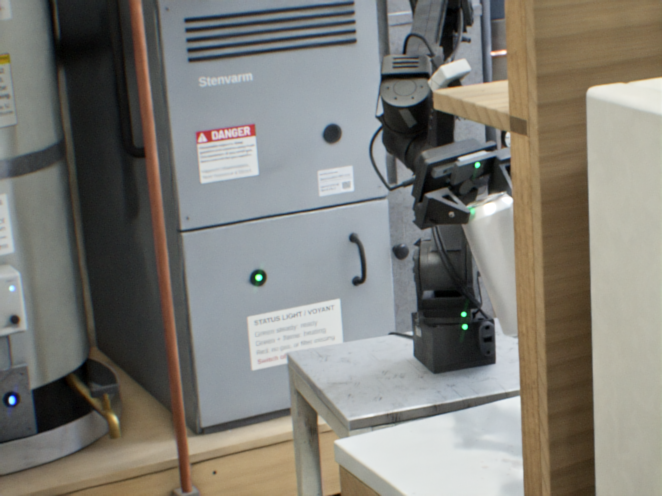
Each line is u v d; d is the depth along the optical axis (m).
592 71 1.555
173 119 3.166
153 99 3.215
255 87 3.235
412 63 1.916
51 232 3.249
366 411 2.261
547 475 1.647
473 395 2.306
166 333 3.153
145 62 2.999
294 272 3.374
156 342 3.496
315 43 3.273
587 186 1.584
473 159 1.906
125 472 3.218
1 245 3.150
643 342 1.458
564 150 1.560
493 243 1.882
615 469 1.539
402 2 3.383
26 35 3.132
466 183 1.920
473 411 2.202
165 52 3.126
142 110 3.024
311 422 2.520
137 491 3.245
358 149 3.380
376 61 3.353
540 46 1.519
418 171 1.911
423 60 1.918
